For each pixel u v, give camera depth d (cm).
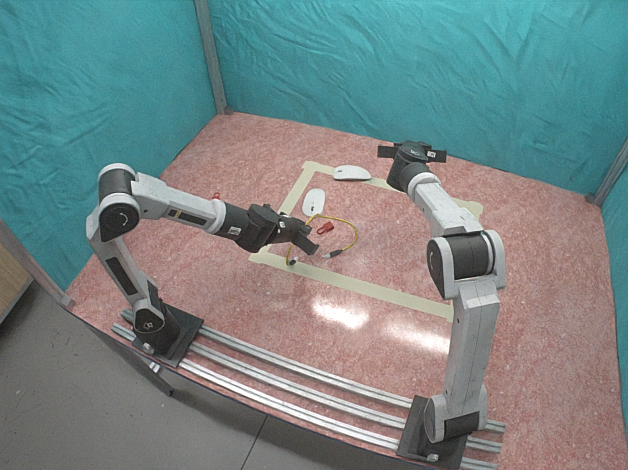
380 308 87.0
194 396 150.5
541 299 85.3
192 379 77.1
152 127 110.4
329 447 135.9
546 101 92.7
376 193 110.8
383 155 82.9
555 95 90.1
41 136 73.7
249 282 92.9
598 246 94.4
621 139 88.6
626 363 68.8
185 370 78.4
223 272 95.0
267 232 67.6
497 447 62.6
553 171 107.9
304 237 79.5
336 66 112.8
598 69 78.7
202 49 121.4
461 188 111.2
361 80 113.5
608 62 76.1
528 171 112.0
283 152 124.5
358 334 83.0
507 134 106.4
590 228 99.0
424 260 95.0
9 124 64.5
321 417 69.6
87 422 140.0
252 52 119.4
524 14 78.1
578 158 100.0
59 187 83.2
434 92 106.8
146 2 89.9
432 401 54.0
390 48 101.7
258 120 137.4
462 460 61.7
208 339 83.3
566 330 79.0
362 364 78.5
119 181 51.0
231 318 86.7
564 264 91.4
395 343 81.2
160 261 97.8
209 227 61.6
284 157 122.8
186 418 144.0
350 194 110.9
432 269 49.8
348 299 88.9
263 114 138.1
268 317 86.6
